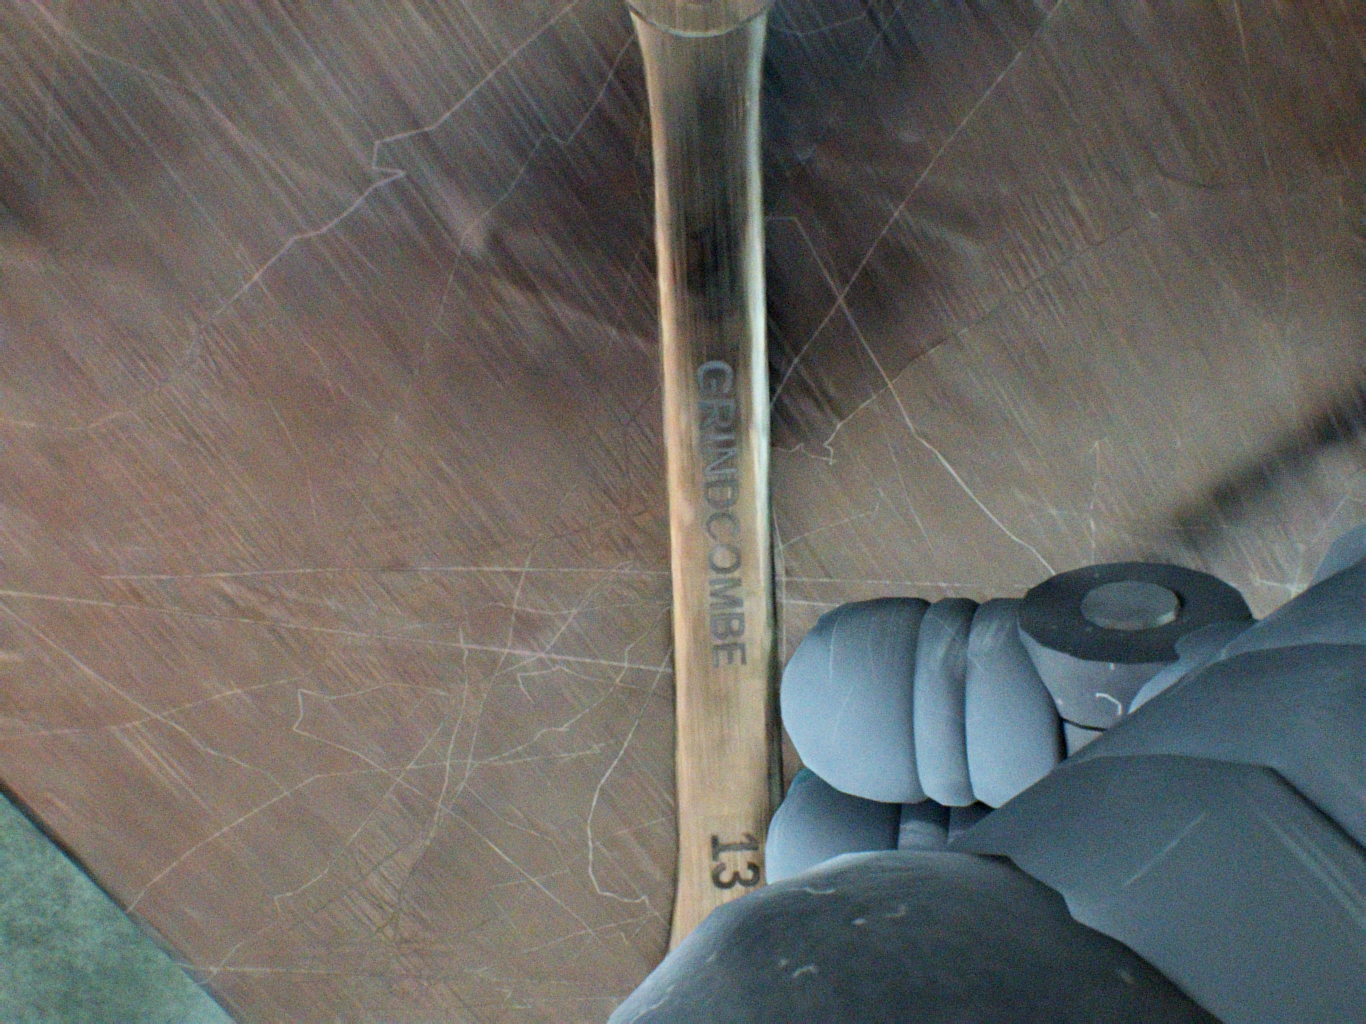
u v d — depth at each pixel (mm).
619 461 181
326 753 197
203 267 170
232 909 207
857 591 189
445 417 178
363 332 173
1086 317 175
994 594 190
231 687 192
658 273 165
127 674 191
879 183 168
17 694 192
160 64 160
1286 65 164
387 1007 214
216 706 193
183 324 172
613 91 163
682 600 182
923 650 93
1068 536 187
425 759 197
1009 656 91
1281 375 179
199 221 167
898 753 93
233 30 159
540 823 202
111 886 204
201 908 206
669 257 164
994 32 161
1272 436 182
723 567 180
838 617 98
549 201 168
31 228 167
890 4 160
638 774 199
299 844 202
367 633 189
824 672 95
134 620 188
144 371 174
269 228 168
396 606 188
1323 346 177
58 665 190
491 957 211
